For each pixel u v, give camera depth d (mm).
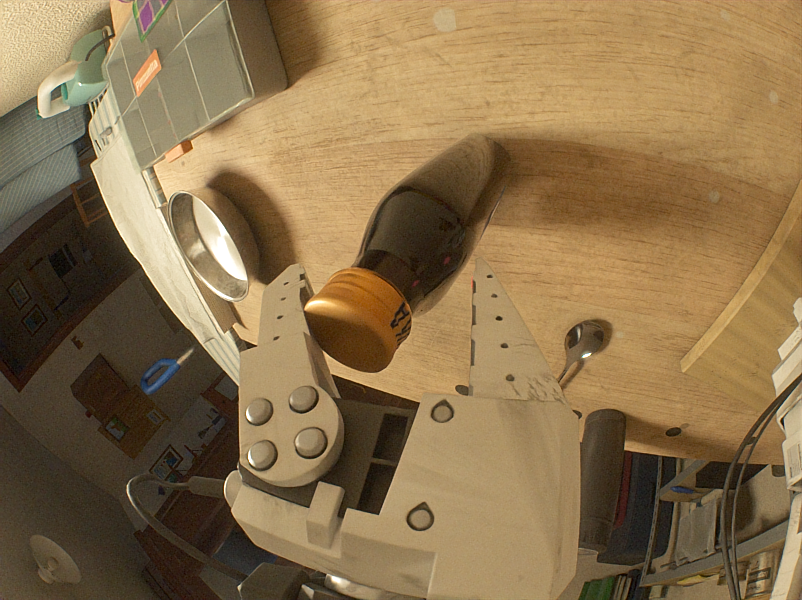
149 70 173
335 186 237
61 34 171
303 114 204
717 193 107
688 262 141
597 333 206
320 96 189
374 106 180
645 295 172
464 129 167
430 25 130
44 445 1337
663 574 555
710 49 63
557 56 115
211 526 1358
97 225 2659
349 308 87
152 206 452
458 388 333
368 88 173
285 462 51
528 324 237
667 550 870
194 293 586
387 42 147
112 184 488
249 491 54
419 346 317
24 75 173
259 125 226
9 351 1658
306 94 192
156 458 2380
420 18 129
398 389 392
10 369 1122
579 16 93
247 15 138
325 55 166
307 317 99
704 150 100
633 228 152
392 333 93
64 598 365
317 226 274
